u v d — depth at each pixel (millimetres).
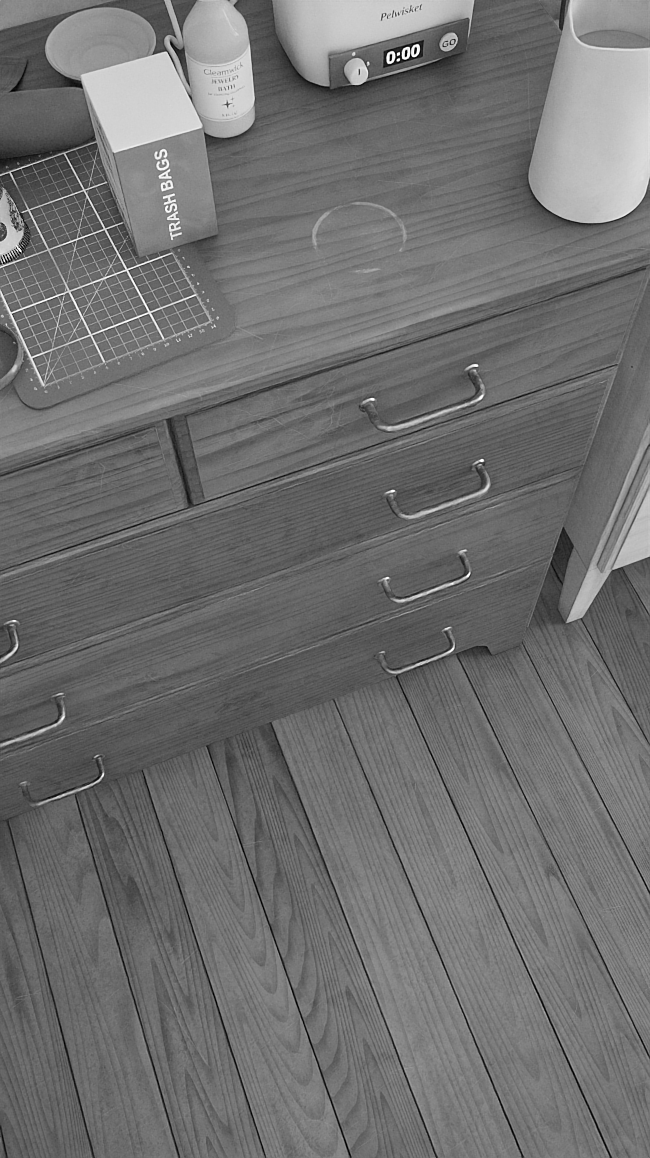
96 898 1578
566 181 882
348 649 1440
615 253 900
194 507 1022
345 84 974
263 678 1417
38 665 1161
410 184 939
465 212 923
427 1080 1463
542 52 1011
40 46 1027
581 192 885
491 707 1698
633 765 1652
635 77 792
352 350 870
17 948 1549
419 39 962
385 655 1507
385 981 1520
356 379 933
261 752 1672
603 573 1609
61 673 1195
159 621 1181
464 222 918
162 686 1322
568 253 901
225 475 984
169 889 1582
